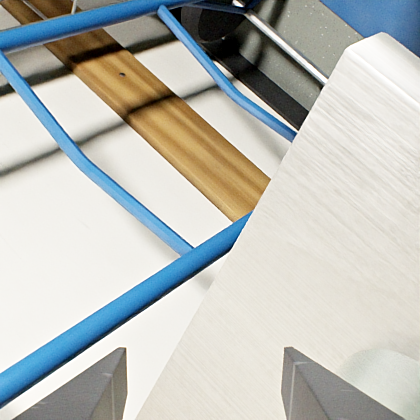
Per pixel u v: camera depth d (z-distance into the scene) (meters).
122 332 0.870
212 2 1.112
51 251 0.914
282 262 0.306
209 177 1.091
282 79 1.353
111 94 1.142
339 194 0.273
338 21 1.232
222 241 0.728
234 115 1.261
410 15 1.137
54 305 0.861
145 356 0.859
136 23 1.349
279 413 0.346
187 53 1.342
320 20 1.254
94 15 0.903
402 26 1.153
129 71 1.202
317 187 0.279
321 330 0.307
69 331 0.595
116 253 0.951
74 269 0.908
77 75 1.168
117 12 0.931
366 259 0.277
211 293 0.344
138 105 1.148
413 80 0.247
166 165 1.106
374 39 0.258
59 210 0.966
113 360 0.122
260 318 0.329
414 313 0.272
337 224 0.280
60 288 0.881
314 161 0.275
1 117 1.047
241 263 0.323
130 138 1.119
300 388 0.118
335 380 0.115
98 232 0.964
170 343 0.884
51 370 0.572
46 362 0.567
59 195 0.984
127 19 0.952
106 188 0.754
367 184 0.264
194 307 0.936
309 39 1.282
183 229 1.026
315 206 0.283
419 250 0.260
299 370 0.118
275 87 1.357
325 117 0.264
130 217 1.004
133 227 0.993
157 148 1.111
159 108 1.163
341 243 0.282
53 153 1.035
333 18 1.236
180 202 1.061
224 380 0.364
